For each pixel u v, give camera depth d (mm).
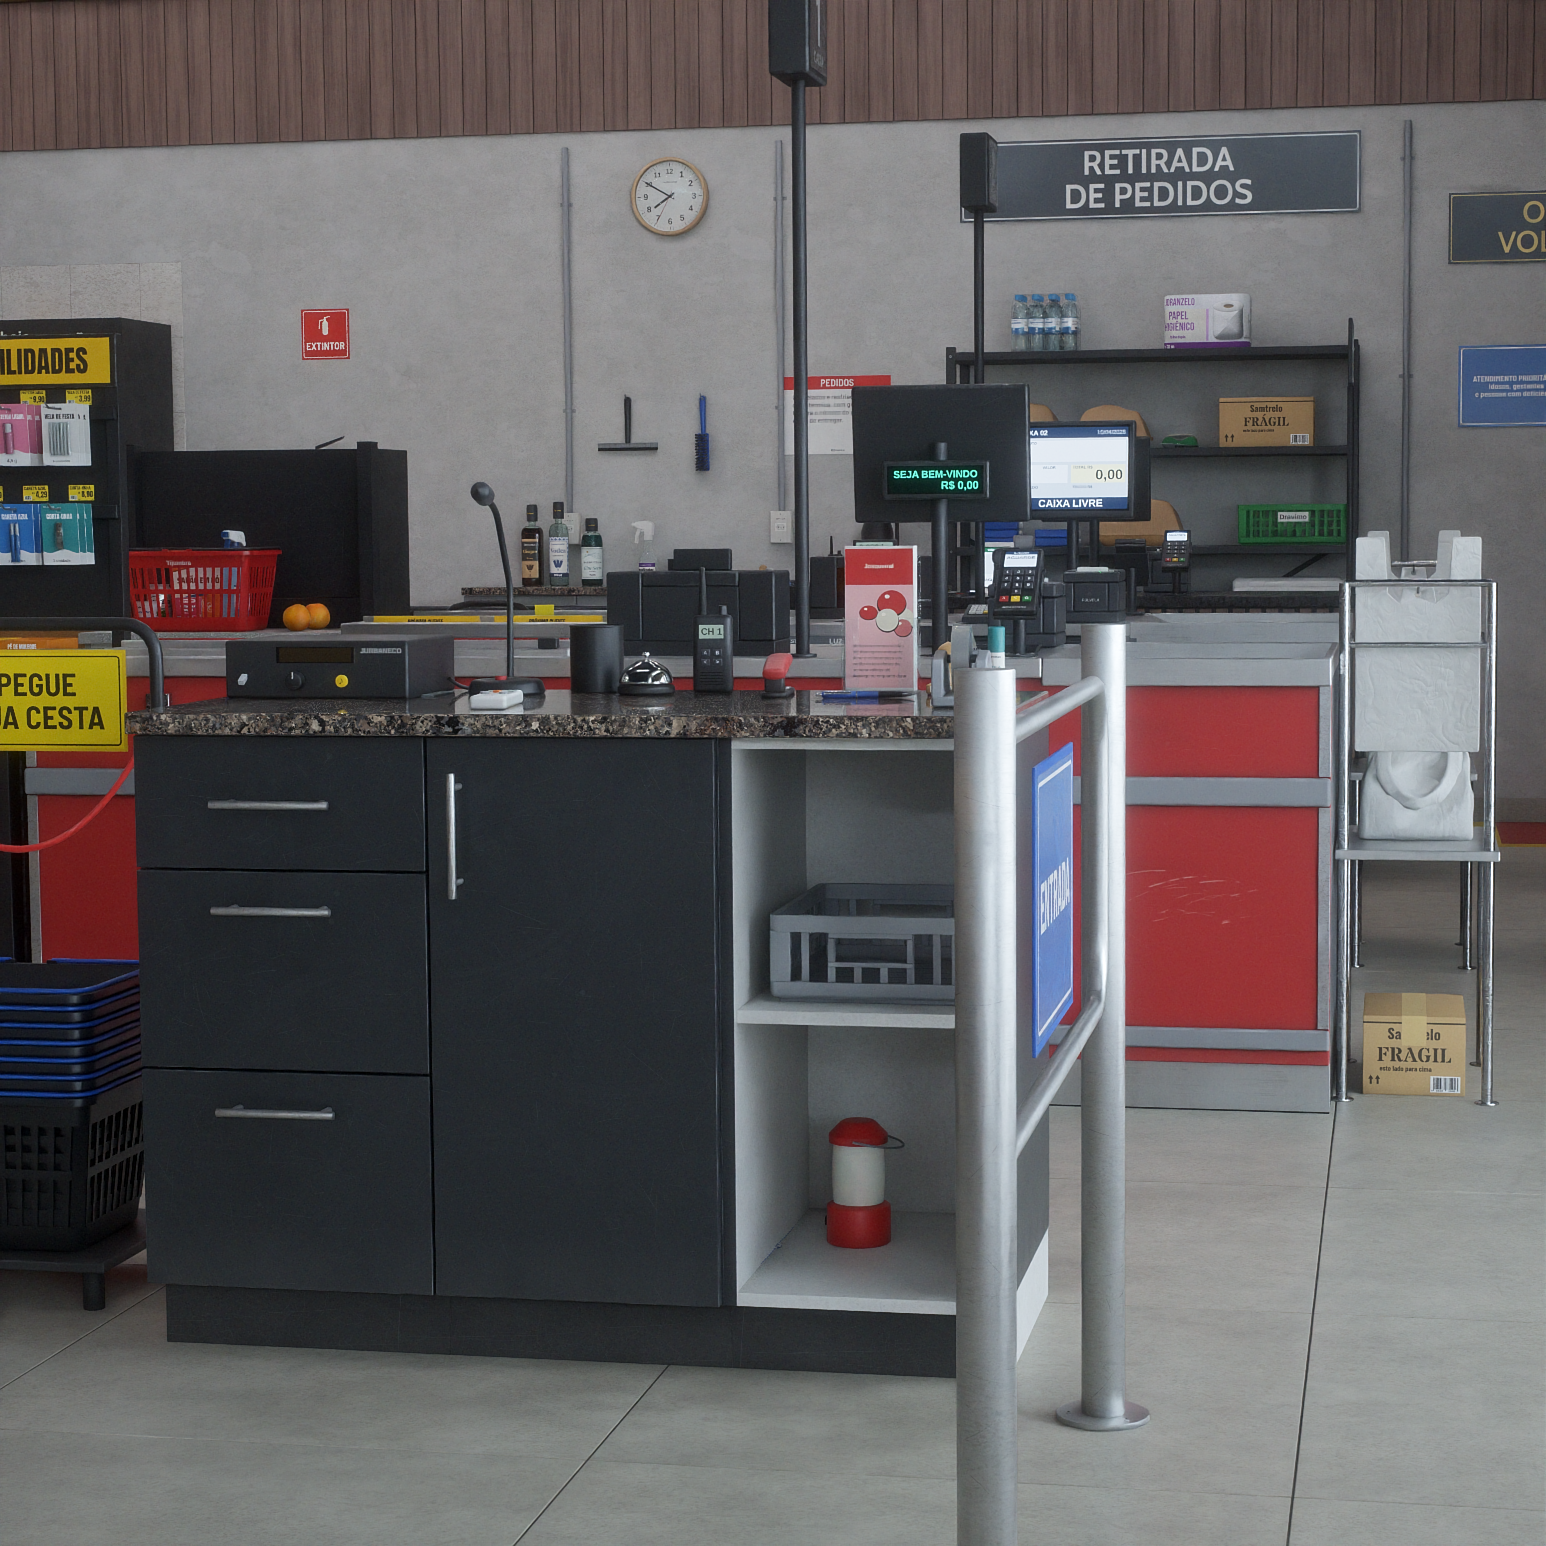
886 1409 4038
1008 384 6035
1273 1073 6008
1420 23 11424
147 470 8804
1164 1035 5994
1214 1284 4678
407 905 4203
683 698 4451
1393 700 6101
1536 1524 3558
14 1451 3888
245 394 12452
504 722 4129
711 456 12099
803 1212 4643
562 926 4163
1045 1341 4364
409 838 4195
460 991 4199
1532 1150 5638
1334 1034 6415
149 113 12416
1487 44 11384
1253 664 5894
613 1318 4268
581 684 4608
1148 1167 5520
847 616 4546
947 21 11762
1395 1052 6180
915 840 4609
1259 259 11625
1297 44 11533
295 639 4559
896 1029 4639
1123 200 11698
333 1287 4270
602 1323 4272
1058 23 11682
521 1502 3669
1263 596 9712
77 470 6970
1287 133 11559
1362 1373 4188
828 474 12014
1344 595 6046
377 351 12329
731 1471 3781
